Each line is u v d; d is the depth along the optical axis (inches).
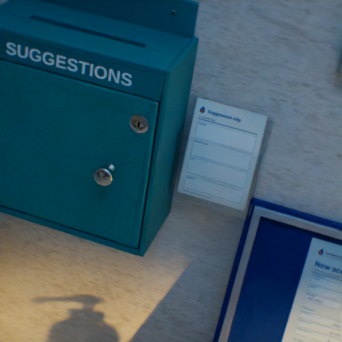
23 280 57.51
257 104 45.17
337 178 45.80
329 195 46.48
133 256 53.23
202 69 45.19
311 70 43.20
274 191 47.51
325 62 42.73
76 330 58.25
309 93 43.87
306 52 42.80
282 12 42.16
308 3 41.48
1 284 58.42
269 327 49.17
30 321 59.33
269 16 42.49
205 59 44.84
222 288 52.19
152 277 53.59
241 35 43.50
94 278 55.26
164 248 52.10
